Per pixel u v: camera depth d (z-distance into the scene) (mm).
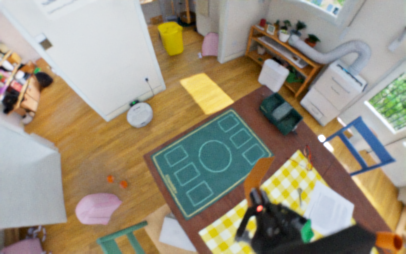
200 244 457
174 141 672
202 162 621
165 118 1611
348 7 839
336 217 458
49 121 1643
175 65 2081
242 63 2086
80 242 923
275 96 729
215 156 634
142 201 1172
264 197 230
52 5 529
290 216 190
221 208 527
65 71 890
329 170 573
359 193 496
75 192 1168
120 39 1023
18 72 1617
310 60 1312
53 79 2197
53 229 943
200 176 591
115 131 1538
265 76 1711
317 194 522
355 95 967
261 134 685
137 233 1025
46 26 586
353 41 872
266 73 1667
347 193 506
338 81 1065
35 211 739
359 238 75
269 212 216
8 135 749
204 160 626
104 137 1500
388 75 820
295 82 1786
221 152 642
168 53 2200
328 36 1204
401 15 548
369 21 773
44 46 651
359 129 635
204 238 468
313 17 1221
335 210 475
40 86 2077
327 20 1107
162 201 1179
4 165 638
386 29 688
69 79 951
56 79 2182
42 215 783
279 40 1497
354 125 659
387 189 1042
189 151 647
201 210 522
